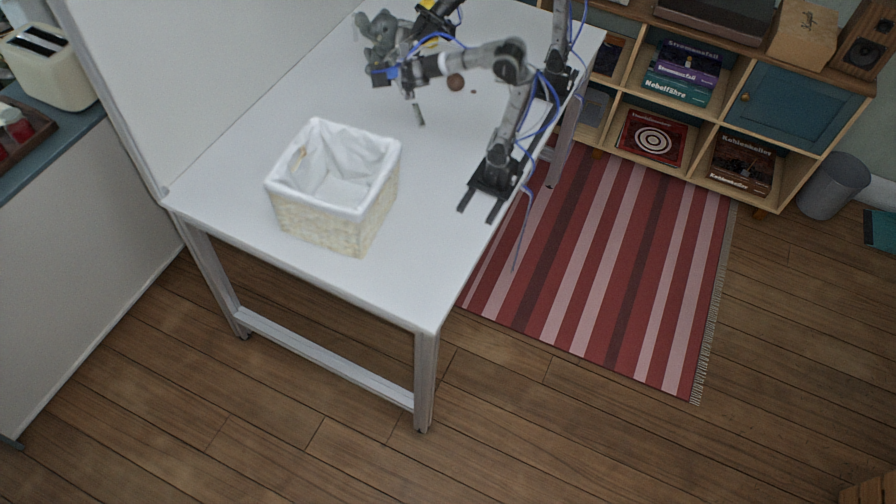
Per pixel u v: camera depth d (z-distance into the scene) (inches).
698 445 85.72
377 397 87.27
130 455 80.29
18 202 65.57
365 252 59.93
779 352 95.25
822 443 86.75
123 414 83.49
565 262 102.82
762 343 96.05
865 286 103.82
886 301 102.21
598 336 94.88
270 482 79.50
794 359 94.66
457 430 85.16
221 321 92.86
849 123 88.27
